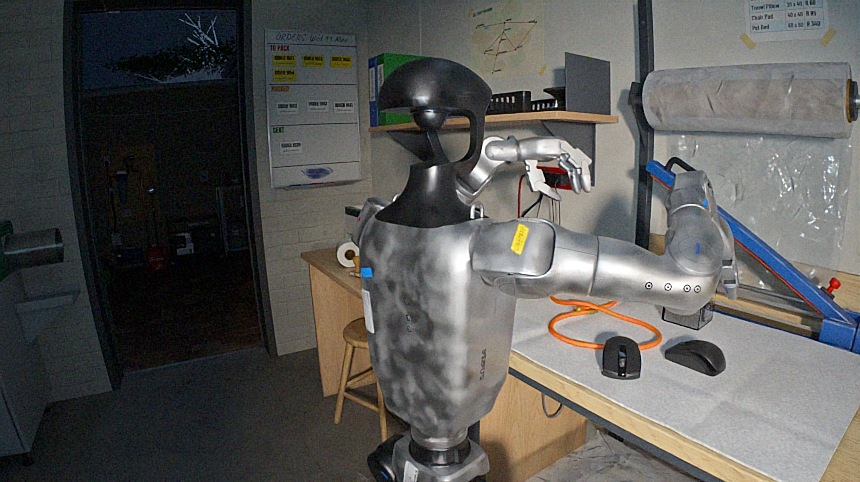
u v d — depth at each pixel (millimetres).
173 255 5123
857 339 602
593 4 1258
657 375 620
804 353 624
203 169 5287
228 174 5188
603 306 890
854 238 758
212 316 3277
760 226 954
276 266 2550
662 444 494
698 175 563
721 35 948
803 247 866
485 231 498
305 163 2523
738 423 476
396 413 630
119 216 4800
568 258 454
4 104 1604
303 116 2464
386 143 2549
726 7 918
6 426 1324
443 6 1905
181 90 4949
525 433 1275
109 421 1844
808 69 668
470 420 590
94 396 2046
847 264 777
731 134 983
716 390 557
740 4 885
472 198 806
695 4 986
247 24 2195
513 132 1668
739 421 480
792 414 472
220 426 1902
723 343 699
